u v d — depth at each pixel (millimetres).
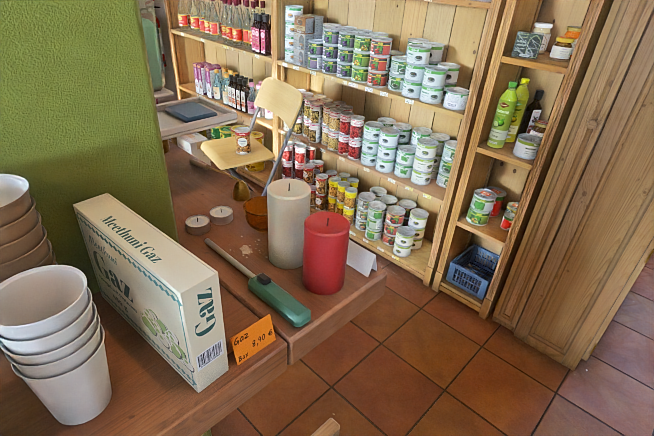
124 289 461
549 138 1557
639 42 1292
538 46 1530
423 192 2064
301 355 528
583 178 1526
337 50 2197
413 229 2333
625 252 1516
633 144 1388
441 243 2119
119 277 455
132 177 521
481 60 1630
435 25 2005
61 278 373
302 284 581
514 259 1842
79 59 426
